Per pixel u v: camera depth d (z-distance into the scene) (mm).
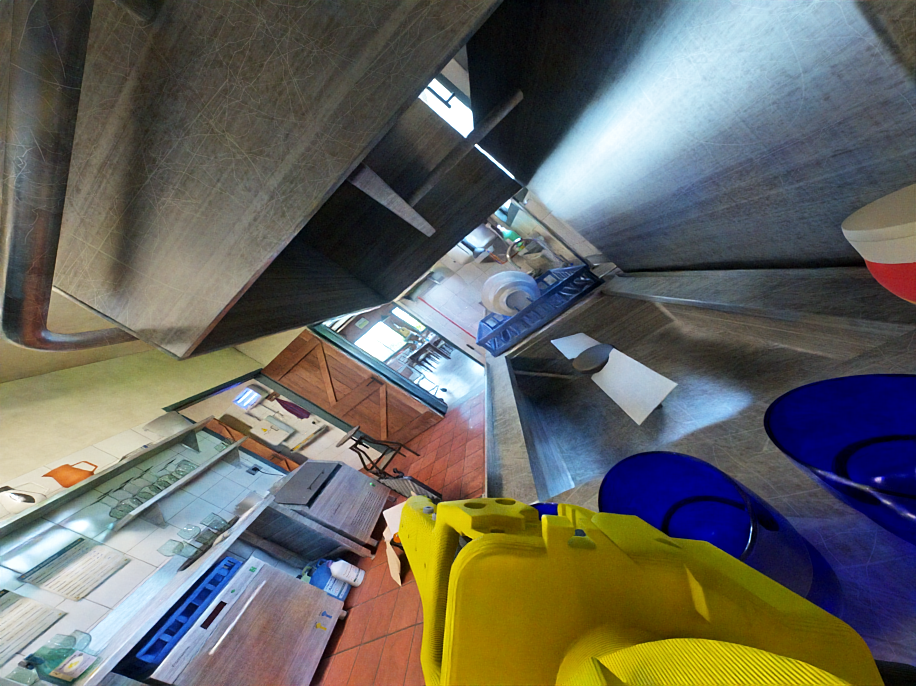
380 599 1473
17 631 1177
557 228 1194
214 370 2794
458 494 1795
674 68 257
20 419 1689
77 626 1273
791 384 478
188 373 2597
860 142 215
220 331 344
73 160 218
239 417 3584
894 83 179
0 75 199
